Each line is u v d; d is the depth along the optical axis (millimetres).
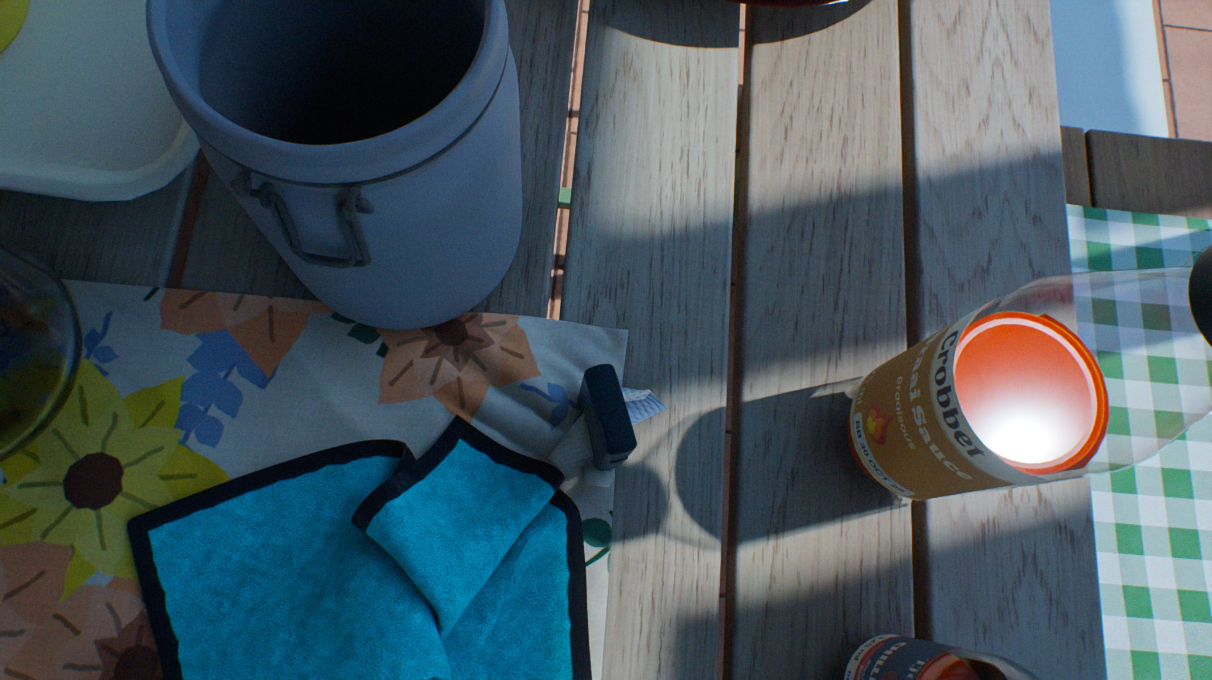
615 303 385
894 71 432
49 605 330
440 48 327
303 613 324
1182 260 733
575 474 361
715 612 351
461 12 295
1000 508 373
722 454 370
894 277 400
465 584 317
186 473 348
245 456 352
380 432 359
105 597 332
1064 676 356
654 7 431
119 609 332
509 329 376
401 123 386
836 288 396
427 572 312
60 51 392
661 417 372
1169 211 760
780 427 375
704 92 420
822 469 372
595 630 344
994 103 432
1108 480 672
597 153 405
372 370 362
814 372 384
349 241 256
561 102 411
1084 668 357
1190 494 677
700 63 424
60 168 375
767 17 435
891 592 359
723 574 1078
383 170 231
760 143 414
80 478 344
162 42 225
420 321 351
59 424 349
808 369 384
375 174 231
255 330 367
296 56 317
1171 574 656
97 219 376
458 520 331
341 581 323
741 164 425
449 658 329
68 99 386
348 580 322
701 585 354
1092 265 725
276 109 328
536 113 408
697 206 402
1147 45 921
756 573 357
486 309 379
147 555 336
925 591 363
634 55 422
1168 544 664
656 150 408
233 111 296
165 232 376
